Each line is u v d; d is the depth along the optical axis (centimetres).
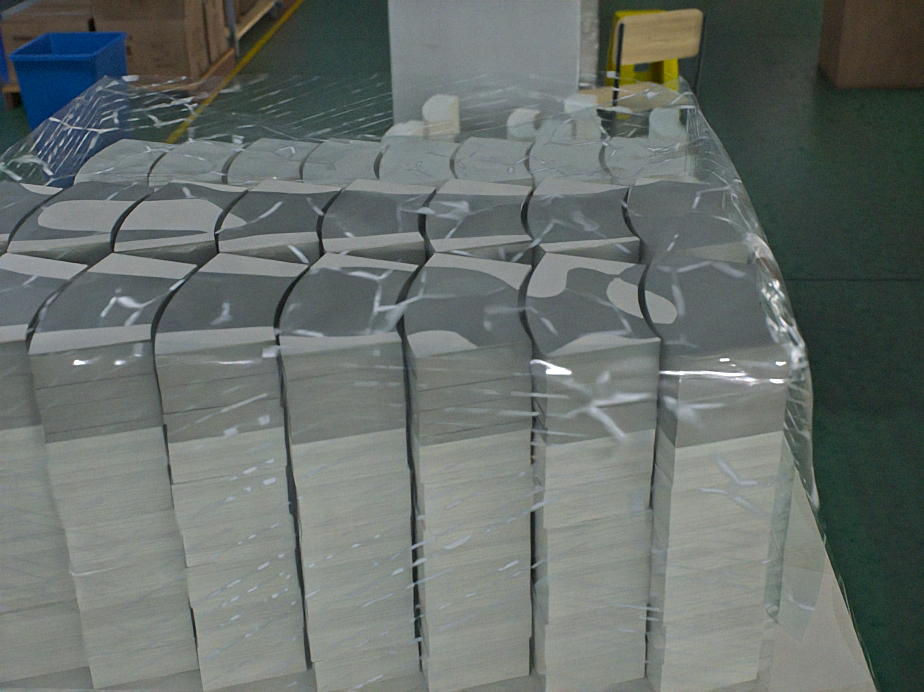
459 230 134.5
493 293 118.8
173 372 109.0
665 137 381.5
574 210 139.4
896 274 451.7
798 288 442.2
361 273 123.6
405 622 123.5
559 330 110.9
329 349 108.1
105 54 548.2
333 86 723.3
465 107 429.9
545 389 107.9
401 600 122.2
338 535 116.7
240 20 836.9
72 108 544.4
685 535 113.7
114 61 560.8
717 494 112.6
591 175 179.6
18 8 971.4
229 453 113.9
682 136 383.4
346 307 116.6
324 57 792.2
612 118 498.7
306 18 909.2
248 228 136.5
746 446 111.0
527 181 179.5
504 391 110.3
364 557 118.6
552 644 119.8
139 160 191.2
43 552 121.6
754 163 574.0
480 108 429.7
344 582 119.3
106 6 665.7
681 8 911.9
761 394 109.0
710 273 122.0
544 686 122.8
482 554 117.7
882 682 256.9
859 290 439.4
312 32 863.5
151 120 664.8
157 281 123.3
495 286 120.3
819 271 455.9
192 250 132.8
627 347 107.7
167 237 134.4
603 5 929.1
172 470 113.0
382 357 109.9
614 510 115.3
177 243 132.3
